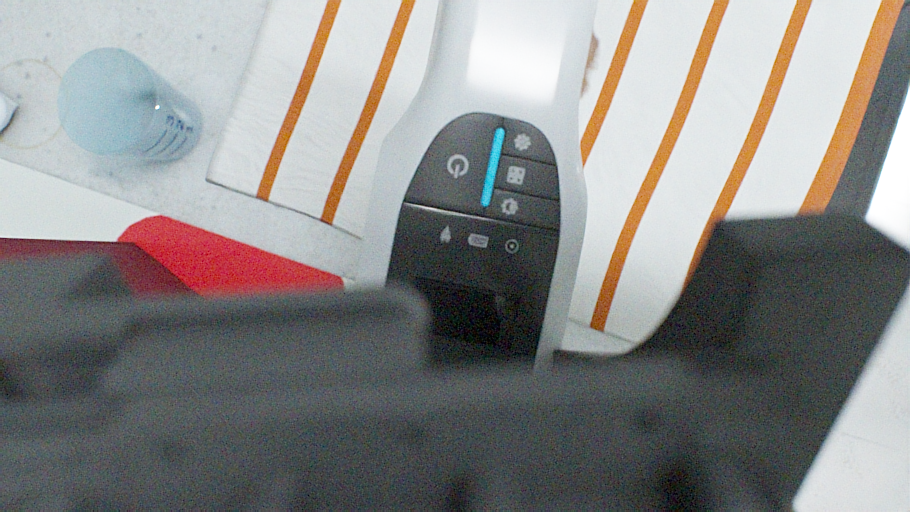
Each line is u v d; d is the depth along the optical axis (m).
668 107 0.348
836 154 0.339
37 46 0.388
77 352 0.052
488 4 0.137
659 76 0.349
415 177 0.142
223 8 0.377
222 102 0.376
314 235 0.369
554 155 0.144
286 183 0.369
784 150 0.341
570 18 0.140
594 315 0.351
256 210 0.373
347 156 0.365
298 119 0.368
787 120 0.341
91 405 0.052
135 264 0.347
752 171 0.343
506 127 0.141
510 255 0.147
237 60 0.375
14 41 0.389
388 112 0.364
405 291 0.055
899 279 0.060
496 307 0.150
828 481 0.354
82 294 0.061
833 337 0.065
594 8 0.144
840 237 0.060
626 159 0.350
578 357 0.128
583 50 0.143
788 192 0.340
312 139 0.367
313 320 0.053
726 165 0.345
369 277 0.146
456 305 0.149
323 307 0.053
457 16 0.138
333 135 0.366
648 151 0.349
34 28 0.388
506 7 0.138
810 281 0.060
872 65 0.338
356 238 0.367
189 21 0.379
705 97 0.347
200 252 0.374
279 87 0.369
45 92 0.387
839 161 0.340
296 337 0.051
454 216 0.145
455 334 0.150
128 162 0.381
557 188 0.145
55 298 0.057
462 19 0.138
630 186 0.350
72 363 0.055
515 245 0.147
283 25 0.369
